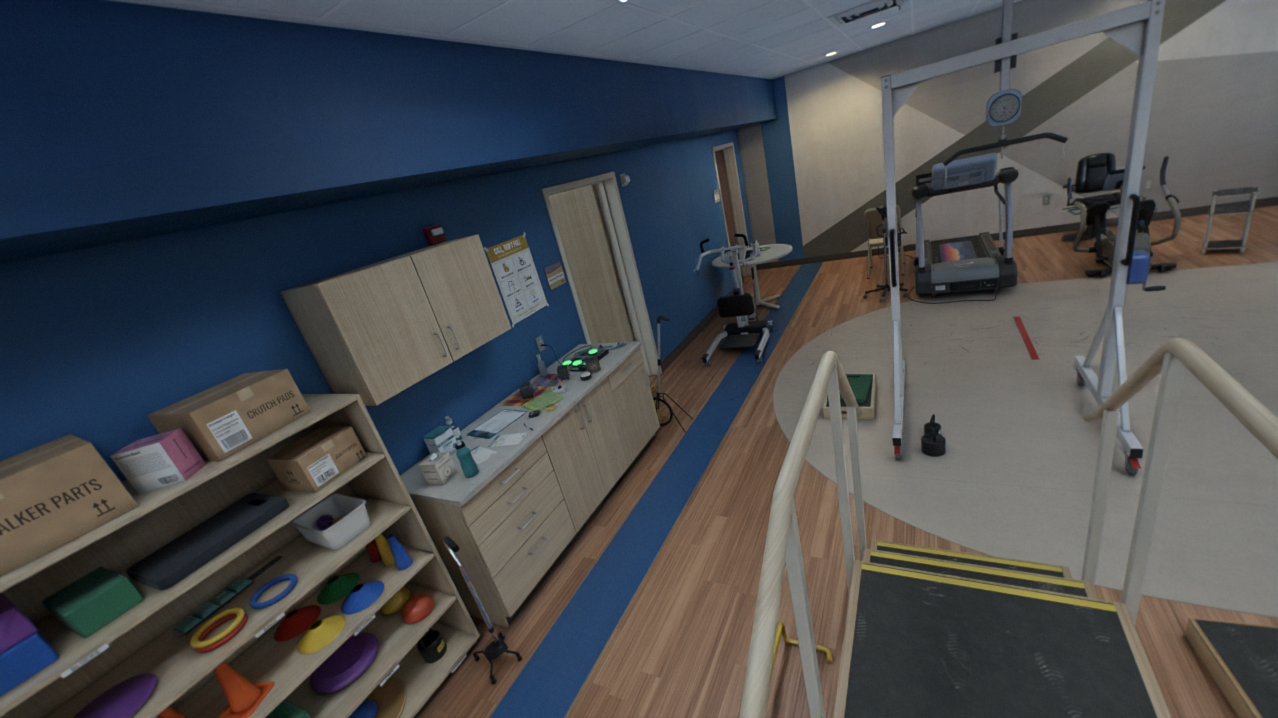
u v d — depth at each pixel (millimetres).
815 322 5880
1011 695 1344
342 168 1889
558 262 4030
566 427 3135
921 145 7053
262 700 1861
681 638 2438
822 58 6590
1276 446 842
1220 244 5021
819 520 2941
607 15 2565
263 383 1906
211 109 1542
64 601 1520
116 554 1801
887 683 1446
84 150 1306
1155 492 1346
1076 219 6649
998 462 3027
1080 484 2721
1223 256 4891
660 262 5624
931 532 2665
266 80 1674
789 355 5196
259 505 2025
